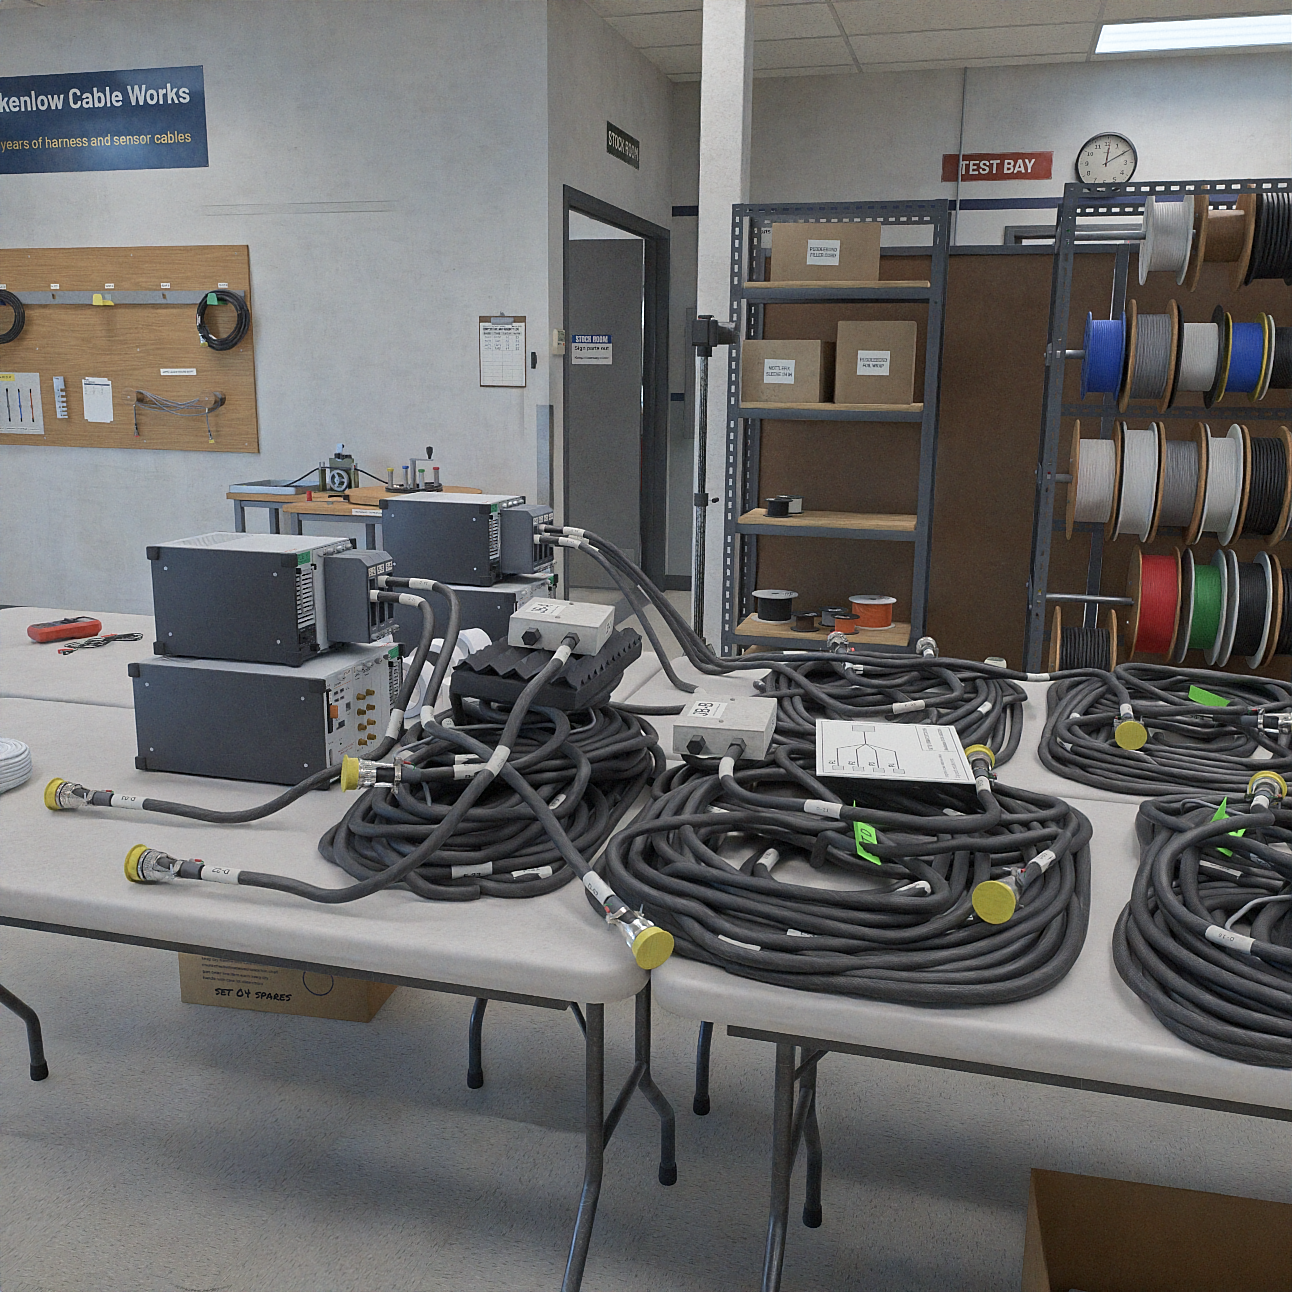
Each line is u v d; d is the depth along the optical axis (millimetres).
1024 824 1678
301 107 5723
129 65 5910
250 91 5773
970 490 4333
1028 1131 2321
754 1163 2218
